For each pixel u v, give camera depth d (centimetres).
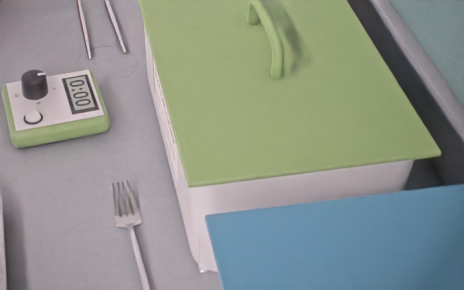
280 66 69.9
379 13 88.7
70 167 79.3
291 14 78.3
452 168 75.8
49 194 76.5
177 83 70.1
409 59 82.5
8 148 81.3
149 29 76.2
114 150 81.2
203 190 63.4
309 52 73.6
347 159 63.0
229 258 55.5
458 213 58.7
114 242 72.1
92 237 72.5
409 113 67.2
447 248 56.3
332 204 59.4
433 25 79.5
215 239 56.8
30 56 93.1
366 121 66.4
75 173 78.7
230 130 65.5
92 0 102.1
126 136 82.8
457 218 58.4
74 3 101.5
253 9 75.8
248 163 62.6
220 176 61.5
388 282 54.0
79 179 78.1
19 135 79.6
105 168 79.2
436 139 78.4
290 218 58.3
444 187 60.7
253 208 64.8
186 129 65.5
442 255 55.8
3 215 74.5
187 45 74.3
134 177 78.3
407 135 65.1
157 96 80.6
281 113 67.1
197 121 66.3
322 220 58.2
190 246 70.5
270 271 54.7
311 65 72.1
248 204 64.4
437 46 79.1
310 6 79.4
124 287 68.4
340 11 78.7
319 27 76.7
